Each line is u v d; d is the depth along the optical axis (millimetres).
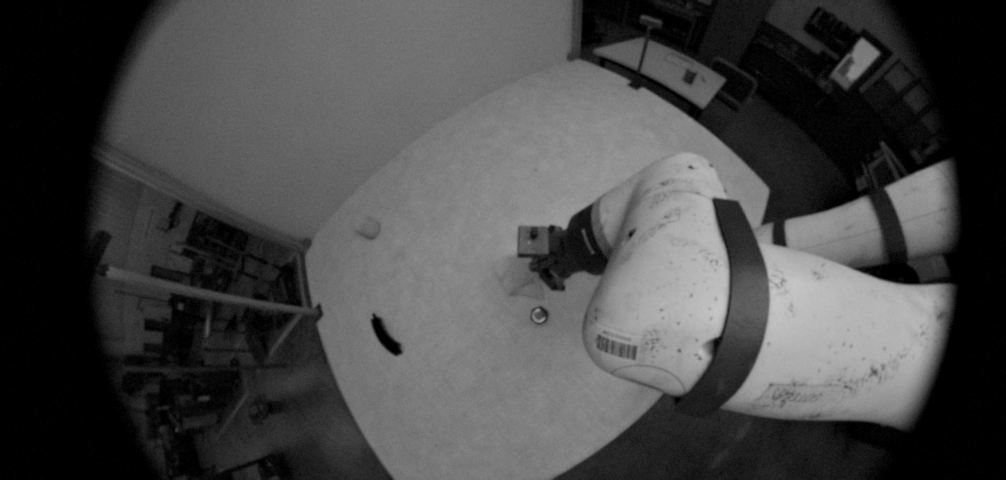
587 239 239
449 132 783
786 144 1437
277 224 512
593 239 231
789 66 1030
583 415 375
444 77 668
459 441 371
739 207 83
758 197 503
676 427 769
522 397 414
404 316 523
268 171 385
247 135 262
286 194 490
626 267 98
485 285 533
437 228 615
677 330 65
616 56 1047
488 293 525
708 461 569
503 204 616
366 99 525
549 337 466
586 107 748
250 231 394
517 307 503
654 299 76
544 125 726
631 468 705
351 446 865
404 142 780
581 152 656
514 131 730
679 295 69
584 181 612
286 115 339
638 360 75
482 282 537
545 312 467
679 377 62
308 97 363
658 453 714
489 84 829
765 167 1357
